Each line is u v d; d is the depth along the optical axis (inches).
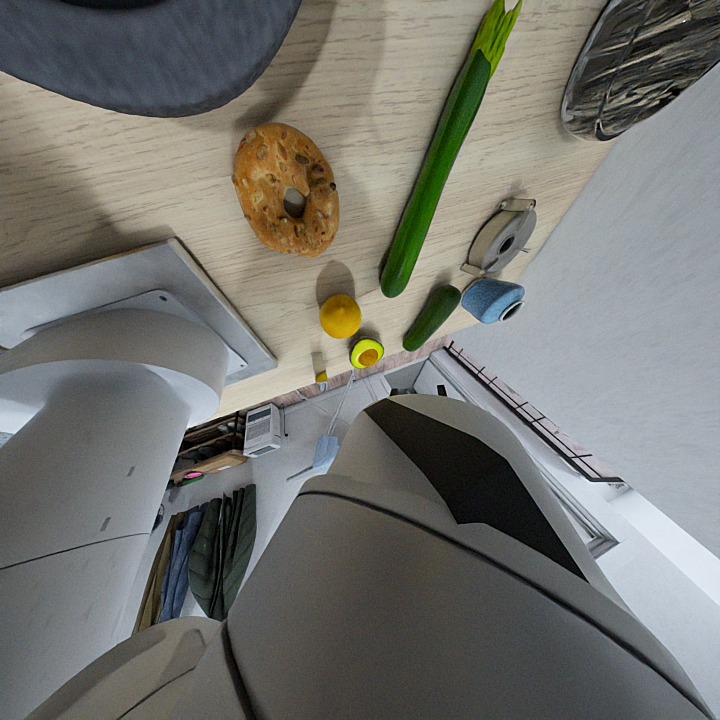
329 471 2.29
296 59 3.89
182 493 63.90
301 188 5.11
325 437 55.06
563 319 11.90
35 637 2.26
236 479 64.76
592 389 11.66
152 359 4.78
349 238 7.15
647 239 8.09
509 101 5.65
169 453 4.77
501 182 7.54
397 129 5.28
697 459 8.73
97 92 2.06
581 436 13.09
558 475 52.46
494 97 5.46
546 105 6.06
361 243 7.46
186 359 5.58
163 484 4.46
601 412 11.60
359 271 8.41
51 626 2.37
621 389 10.42
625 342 9.71
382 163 5.76
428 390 104.46
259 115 4.28
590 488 49.93
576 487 50.51
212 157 4.50
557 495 53.06
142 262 5.06
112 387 4.43
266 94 4.09
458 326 15.74
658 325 8.56
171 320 6.03
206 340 6.77
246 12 2.01
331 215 5.57
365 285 9.12
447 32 4.29
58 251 4.74
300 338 10.28
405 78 4.61
